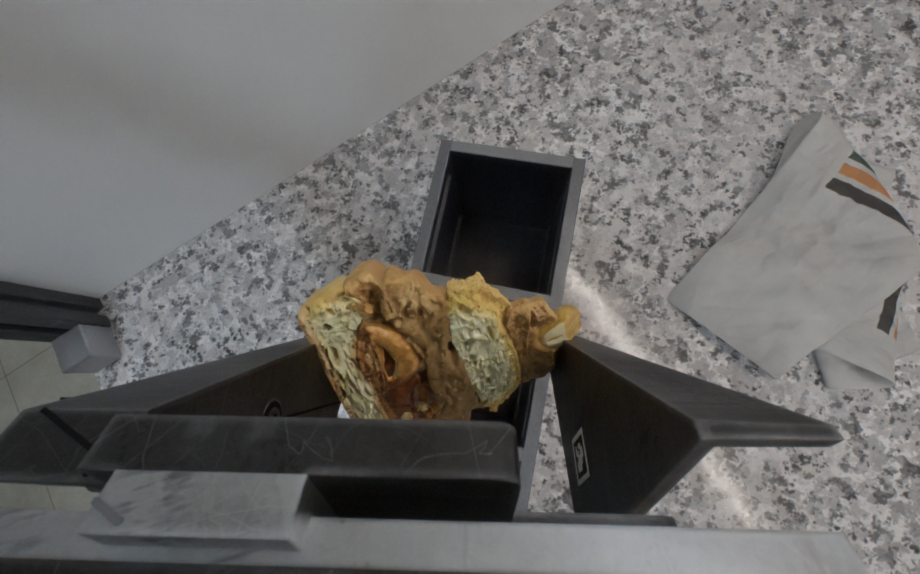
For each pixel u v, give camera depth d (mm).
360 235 439
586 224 418
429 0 366
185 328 438
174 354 433
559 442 380
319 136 433
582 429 104
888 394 362
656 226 410
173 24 270
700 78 437
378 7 344
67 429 53
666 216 411
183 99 317
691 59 442
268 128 386
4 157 281
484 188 342
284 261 442
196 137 351
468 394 135
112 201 359
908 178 396
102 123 298
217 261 449
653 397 64
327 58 358
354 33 352
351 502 51
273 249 446
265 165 425
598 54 454
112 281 443
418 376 130
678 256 403
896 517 343
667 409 60
